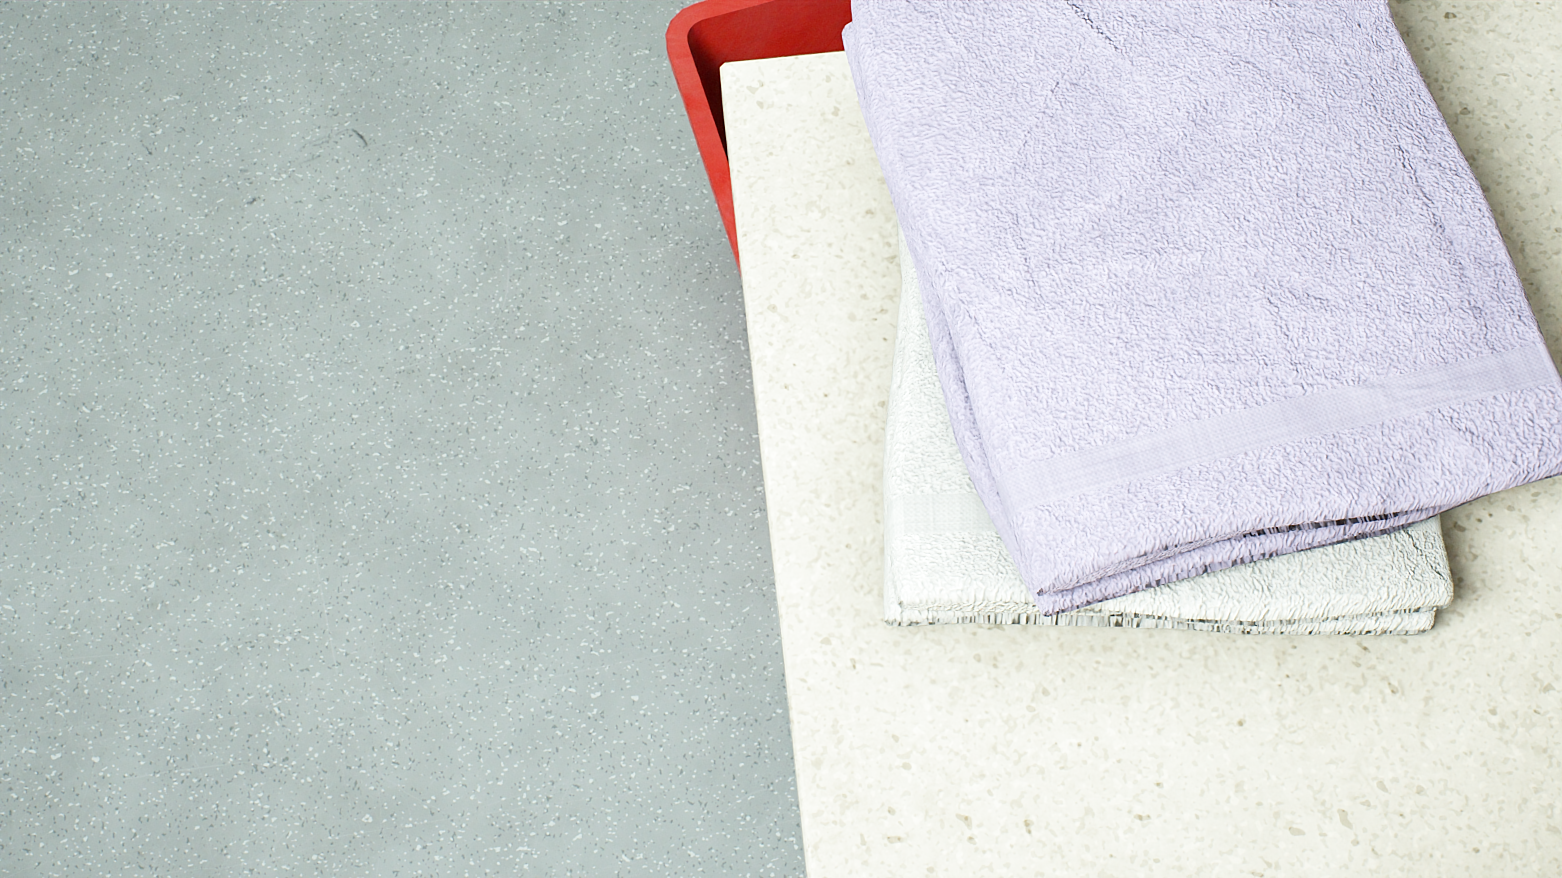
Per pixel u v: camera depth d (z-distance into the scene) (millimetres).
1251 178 799
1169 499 754
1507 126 918
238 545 1787
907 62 823
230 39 1991
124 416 1836
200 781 1706
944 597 791
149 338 1866
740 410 1837
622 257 1898
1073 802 799
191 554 1784
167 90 1969
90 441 1826
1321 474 758
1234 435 762
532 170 1934
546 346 1862
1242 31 825
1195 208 793
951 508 799
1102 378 769
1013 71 819
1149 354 772
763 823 1691
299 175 1932
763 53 1726
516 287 1886
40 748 1717
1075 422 764
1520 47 934
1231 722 811
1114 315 778
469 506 1801
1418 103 818
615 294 1883
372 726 1724
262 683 1739
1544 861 790
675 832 1689
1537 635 825
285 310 1877
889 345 876
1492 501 848
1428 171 806
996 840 793
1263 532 766
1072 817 796
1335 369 772
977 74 819
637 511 1799
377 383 1848
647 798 1700
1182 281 782
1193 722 811
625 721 1725
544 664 1745
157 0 2009
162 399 1842
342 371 1853
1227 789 801
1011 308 781
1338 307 781
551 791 1702
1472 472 762
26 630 1758
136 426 1832
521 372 1852
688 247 1902
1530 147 914
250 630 1757
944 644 824
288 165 1936
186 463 1818
